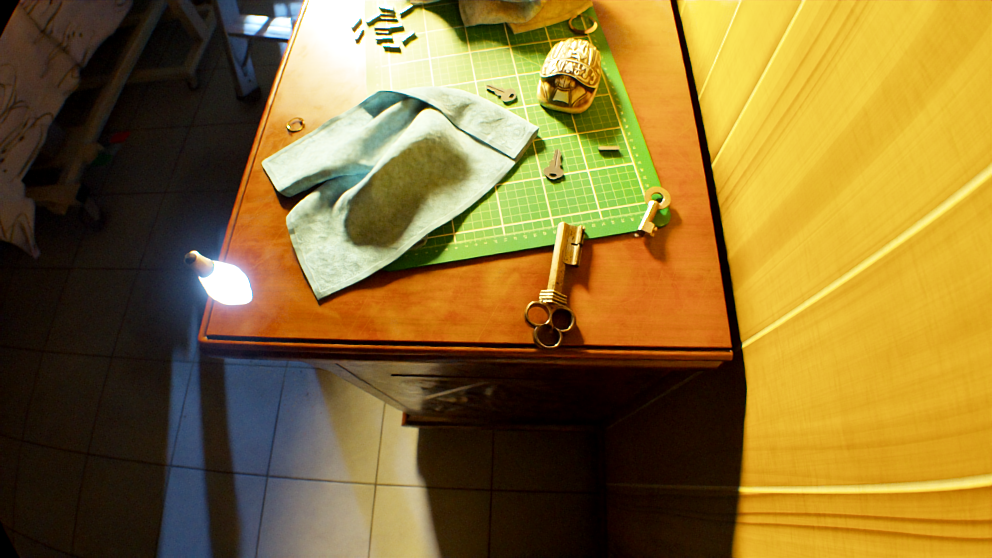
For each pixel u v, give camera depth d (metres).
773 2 0.371
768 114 0.391
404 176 0.484
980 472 0.177
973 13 0.174
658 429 0.714
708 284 0.454
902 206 0.239
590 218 0.483
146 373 1.356
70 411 1.312
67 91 1.291
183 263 1.499
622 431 0.976
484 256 0.472
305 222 0.486
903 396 0.234
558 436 1.258
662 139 0.522
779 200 0.376
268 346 0.446
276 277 0.471
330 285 0.463
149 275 1.486
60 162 1.571
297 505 1.206
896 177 0.243
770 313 0.389
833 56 0.295
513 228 0.481
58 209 1.445
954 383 0.200
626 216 0.482
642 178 0.500
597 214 0.484
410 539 1.170
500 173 0.505
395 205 0.485
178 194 1.608
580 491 1.203
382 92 0.525
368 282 0.466
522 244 0.474
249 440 1.275
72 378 1.354
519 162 0.512
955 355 0.200
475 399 0.842
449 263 0.471
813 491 0.313
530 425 1.153
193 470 1.244
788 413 0.354
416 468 1.237
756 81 0.411
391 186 0.480
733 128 0.463
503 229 0.481
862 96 0.269
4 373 1.362
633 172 0.503
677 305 0.447
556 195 0.495
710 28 0.515
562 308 0.437
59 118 1.805
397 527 1.182
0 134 1.074
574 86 0.518
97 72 1.901
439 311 0.452
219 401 1.319
